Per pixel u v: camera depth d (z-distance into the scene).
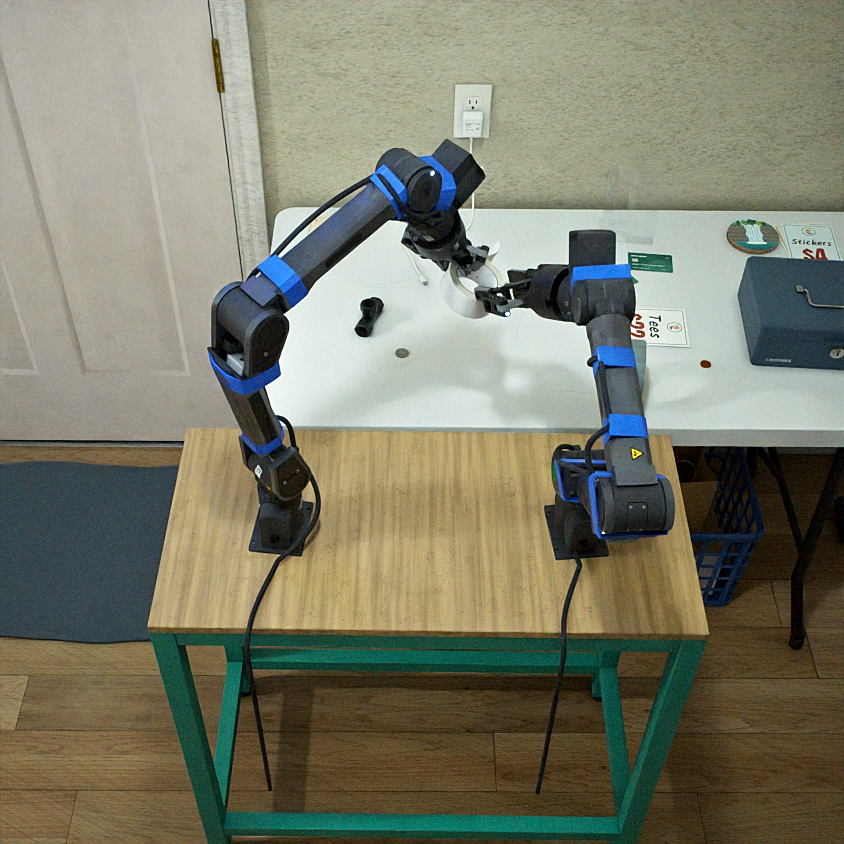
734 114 2.195
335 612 1.605
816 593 2.581
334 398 1.948
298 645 1.619
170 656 1.640
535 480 1.778
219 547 1.681
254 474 1.780
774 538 2.687
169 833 2.182
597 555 1.673
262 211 2.338
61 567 2.600
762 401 1.954
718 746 2.319
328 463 1.797
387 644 1.615
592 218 2.307
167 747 2.304
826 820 2.214
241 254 2.437
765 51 2.101
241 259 2.446
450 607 1.613
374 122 2.207
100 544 2.646
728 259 2.221
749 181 2.305
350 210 1.436
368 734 2.329
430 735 2.329
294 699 2.382
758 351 1.989
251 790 2.244
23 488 2.755
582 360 2.019
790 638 2.473
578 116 2.198
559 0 2.030
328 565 1.661
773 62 2.117
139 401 2.759
